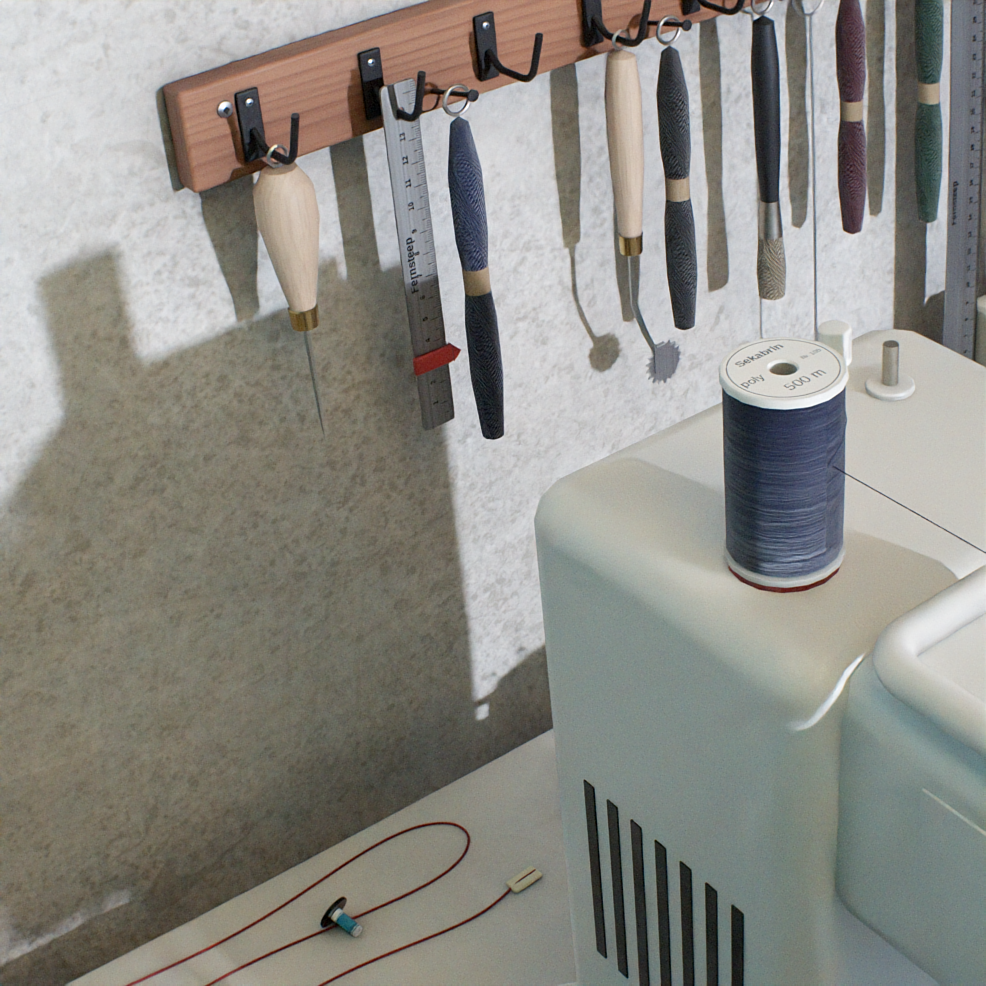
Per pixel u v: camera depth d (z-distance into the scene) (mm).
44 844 794
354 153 743
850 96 844
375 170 752
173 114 678
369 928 794
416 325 751
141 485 748
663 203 854
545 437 872
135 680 787
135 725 797
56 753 777
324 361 777
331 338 775
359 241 762
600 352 870
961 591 456
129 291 708
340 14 711
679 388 912
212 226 718
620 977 608
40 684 758
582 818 584
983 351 980
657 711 514
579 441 886
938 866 443
